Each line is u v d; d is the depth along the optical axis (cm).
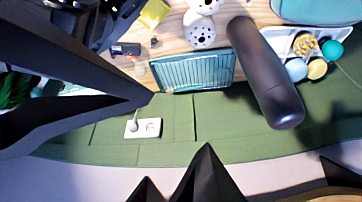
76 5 5.9
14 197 44.8
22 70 6.0
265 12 31.8
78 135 59.5
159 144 49.3
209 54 44.3
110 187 43.6
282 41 38.6
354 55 56.0
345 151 33.2
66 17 5.5
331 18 23.4
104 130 58.5
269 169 38.2
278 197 32.8
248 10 32.0
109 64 5.4
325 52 32.9
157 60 46.2
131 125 52.2
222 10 32.6
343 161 31.9
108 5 14.0
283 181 35.0
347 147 33.7
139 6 14.9
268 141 42.4
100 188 43.8
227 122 50.4
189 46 42.1
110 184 44.3
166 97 62.7
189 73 46.9
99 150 51.9
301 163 36.3
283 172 36.6
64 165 51.2
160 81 54.9
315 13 23.2
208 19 27.9
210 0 30.0
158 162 45.5
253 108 51.5
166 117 56.6
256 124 47.6
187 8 32.4
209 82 55.4
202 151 6.8
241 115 50.9
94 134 58.2
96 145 53.6
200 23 27.2
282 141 41.2
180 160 44.7
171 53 44.3
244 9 31.9
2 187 48.9
